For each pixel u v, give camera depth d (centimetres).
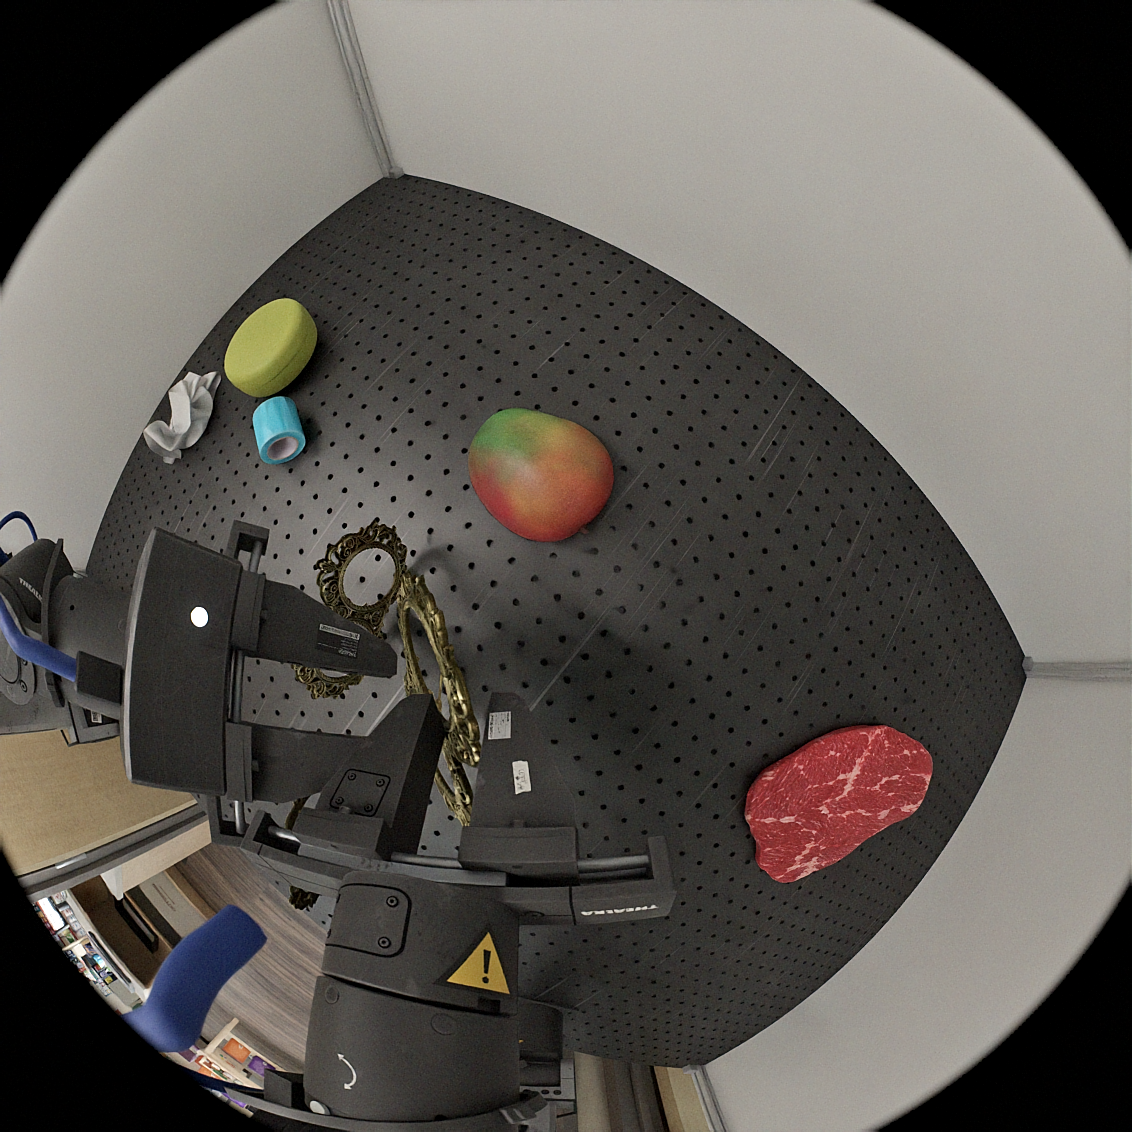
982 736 36.0
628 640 36.4
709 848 34.3
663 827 34.5
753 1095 15.4
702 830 34.5
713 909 33.4
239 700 13.8
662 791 35.0
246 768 12.2
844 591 37.5
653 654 36.3
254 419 32.9
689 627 36.7
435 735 17.2
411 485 37.3
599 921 10.1
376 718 34.9
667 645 37.5
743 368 39.8
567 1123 21.5
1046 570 26.4
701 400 39.1
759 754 35.5
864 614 37.3
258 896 102.6
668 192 29.4
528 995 31.2
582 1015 30.8
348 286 40.0
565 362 39.1
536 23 11.3
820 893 33.5
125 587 34.7
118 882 25.9
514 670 35.8
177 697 6.6
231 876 102.7
